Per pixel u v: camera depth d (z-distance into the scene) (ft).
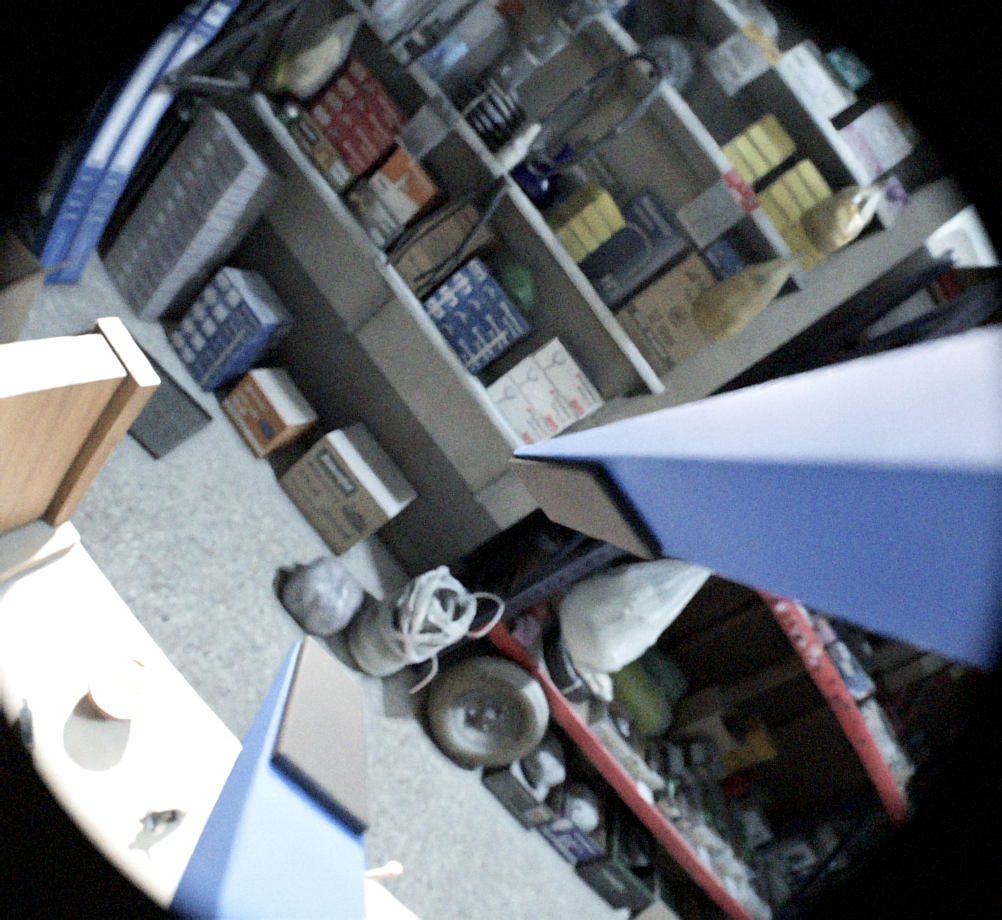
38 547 1.167
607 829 5.946
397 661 4.932
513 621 5.348
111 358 0.972
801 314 4.656
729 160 3.722
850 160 3.392
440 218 4.468
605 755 5.354
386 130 4.330
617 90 4.478
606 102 4.536
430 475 6.166
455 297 4.606
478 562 7.942
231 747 1.358
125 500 3.949
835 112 3.390
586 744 5.370
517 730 5.115
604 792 6.412
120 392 1.017
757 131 3.602
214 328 5.162
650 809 5.441
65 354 0.878
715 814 6.102
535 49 3.575
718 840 5.765
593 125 4.630
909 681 5.871
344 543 5.622
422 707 5.431
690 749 6.342
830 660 4.487
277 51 3.937
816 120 3.372
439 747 5.268
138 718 1.194
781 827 7.330
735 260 4.161
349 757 0.187
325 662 0.242
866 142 3.412
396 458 6.216
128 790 1.062
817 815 7.050
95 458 1.107
